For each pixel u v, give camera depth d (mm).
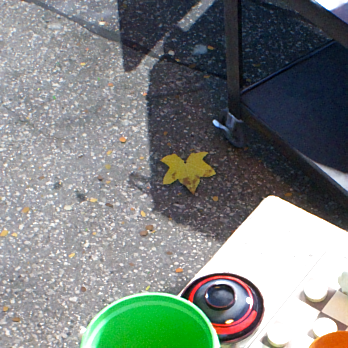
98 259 2444
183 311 1224
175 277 2413
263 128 2463
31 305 2356
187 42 2952
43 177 2608
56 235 2489
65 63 2887
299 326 1434
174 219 2526
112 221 2520
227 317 1341
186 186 2578
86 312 2345
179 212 2541
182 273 2420
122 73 2864
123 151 2672
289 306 1455
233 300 1344
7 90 2813
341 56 2627
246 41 2958
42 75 2854
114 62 2893
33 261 2437
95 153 2666
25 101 2787
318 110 2499
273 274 1492
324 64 2606
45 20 3006
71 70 2869
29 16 3017
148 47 2936
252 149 2683
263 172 2631
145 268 2428
